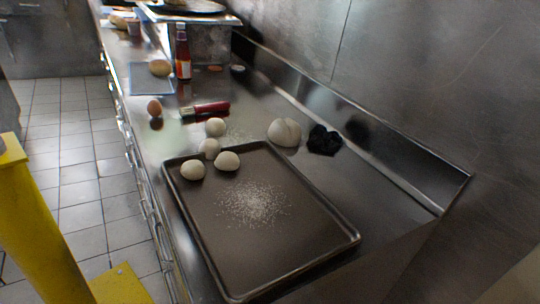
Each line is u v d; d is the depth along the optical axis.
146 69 1.169
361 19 0.772
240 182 0.669
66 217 1.605
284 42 1.103
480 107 0.571
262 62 1.248
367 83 0.802
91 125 2.400
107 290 1.292
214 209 0.589
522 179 0.537
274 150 0.771
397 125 0.745
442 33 0.602
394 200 0.690
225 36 1.285
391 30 0.703
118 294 1.284
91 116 2.515
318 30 0.926
